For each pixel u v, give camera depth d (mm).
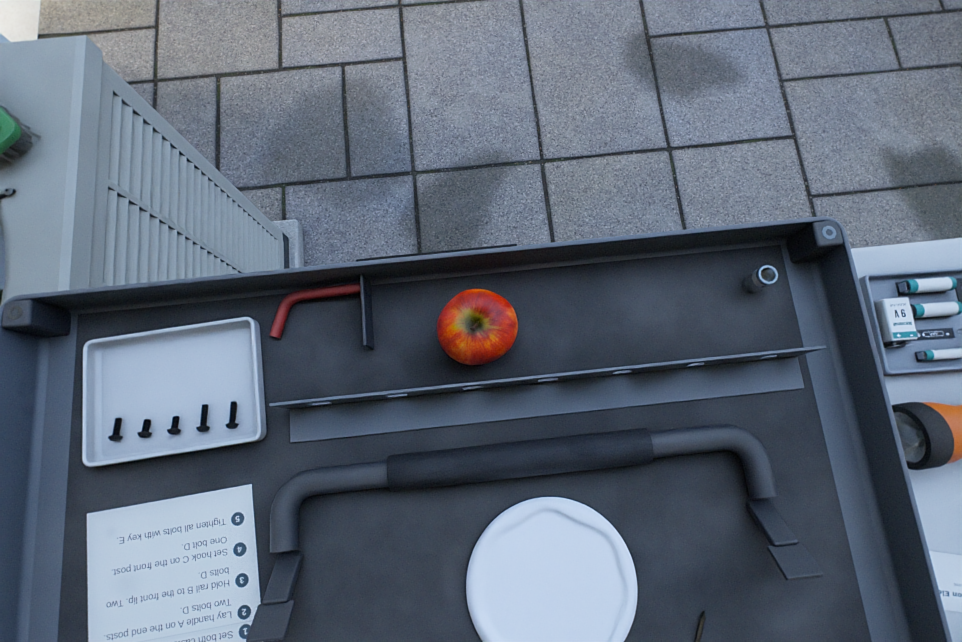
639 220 1347
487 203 1355
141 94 1417
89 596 421
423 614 420
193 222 859
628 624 410
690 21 1472
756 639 417
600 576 422
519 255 454
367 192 1359
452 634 417
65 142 603
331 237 1333
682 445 424
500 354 425
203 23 1464
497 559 424
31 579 424
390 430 448
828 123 1407
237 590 423
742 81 1432
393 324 469
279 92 1420
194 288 450
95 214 629
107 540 430
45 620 418
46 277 569
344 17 1469
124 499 437
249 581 424
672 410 454
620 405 453
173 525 433
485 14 1474
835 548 431
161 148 791
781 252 485
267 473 442
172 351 461
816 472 444
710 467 444
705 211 1352
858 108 1416
